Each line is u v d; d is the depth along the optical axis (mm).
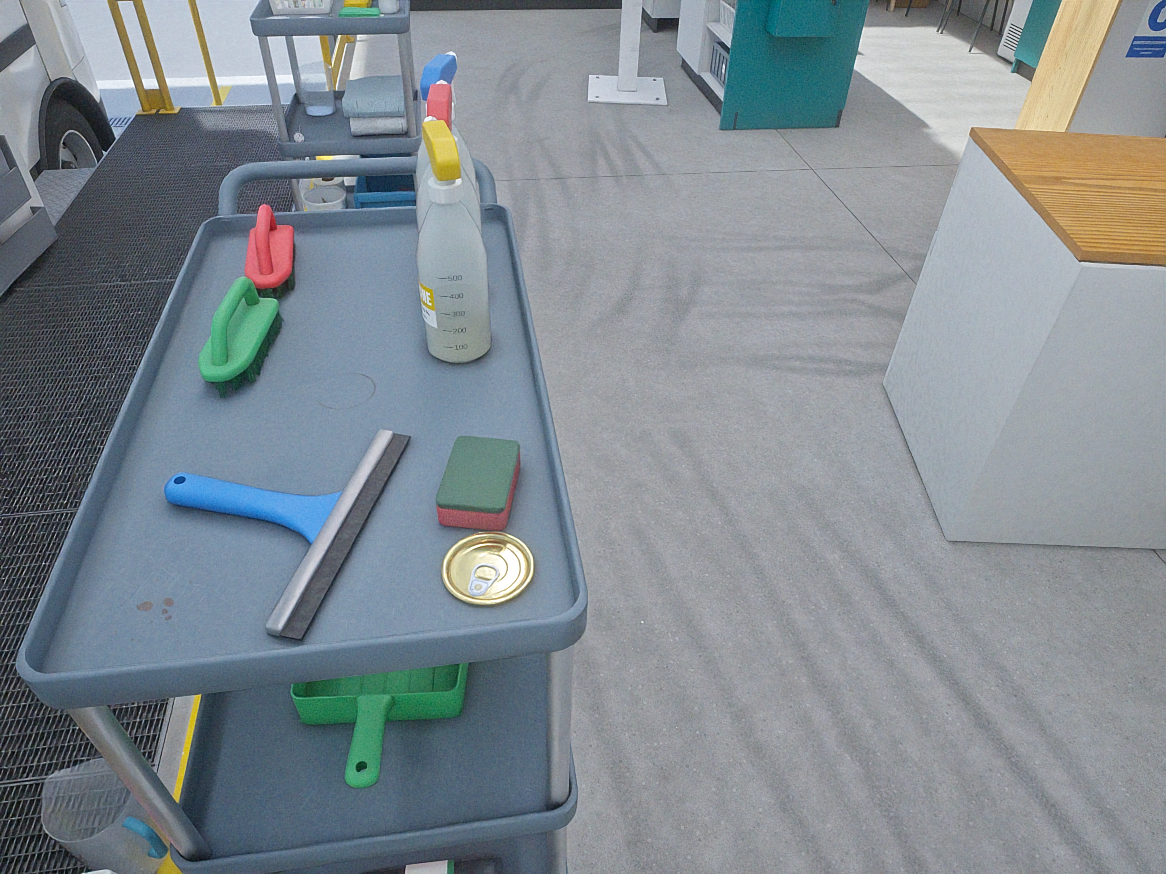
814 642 1706
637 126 3947
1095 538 1915
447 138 779
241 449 809
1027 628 1749
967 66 4929
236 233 1146
